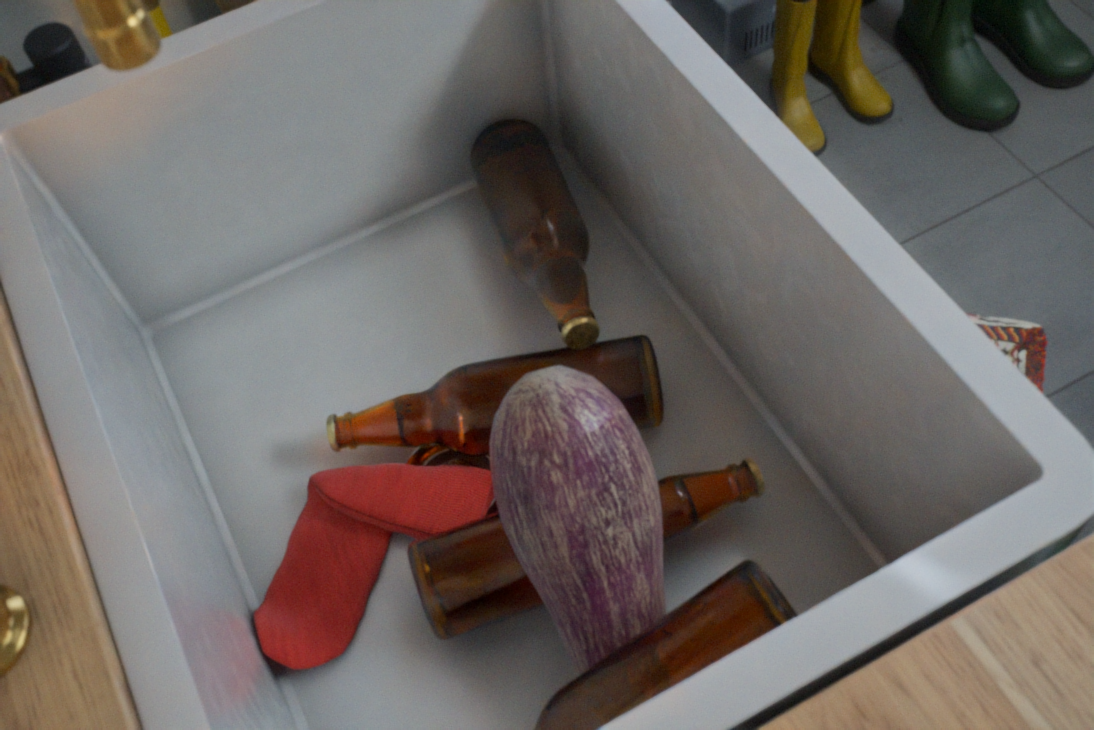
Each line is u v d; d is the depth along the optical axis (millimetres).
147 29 444
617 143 890
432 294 940
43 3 1689
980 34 1999
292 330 934
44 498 585
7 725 520
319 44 826
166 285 924
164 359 930
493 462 662
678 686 511
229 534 835
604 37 819
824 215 652
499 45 907
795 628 520
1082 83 1912
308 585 798
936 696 488
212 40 788
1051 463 553
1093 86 1906
